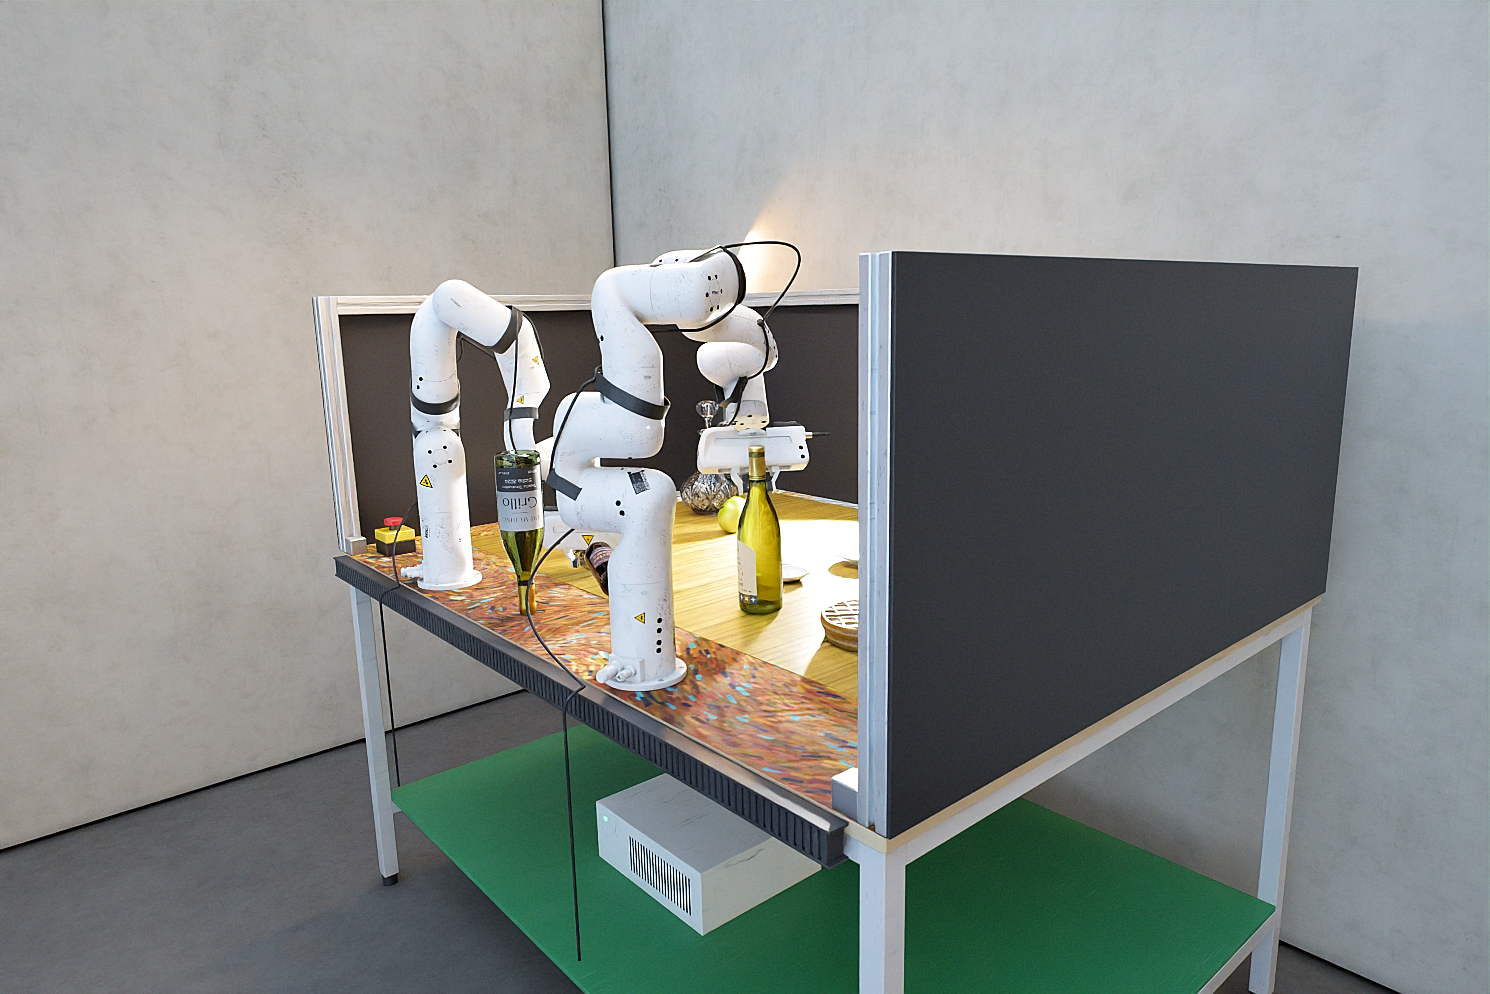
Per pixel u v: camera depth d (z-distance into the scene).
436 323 1.830
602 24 3.422
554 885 1.962
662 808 2.003
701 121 3.118
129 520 2.650
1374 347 1.785
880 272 0.865
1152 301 1.168
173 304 2.651
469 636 1.635
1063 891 1.904
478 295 1.753
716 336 1.547
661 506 1.321
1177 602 1.331
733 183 3.045
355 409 2.205
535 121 3.299
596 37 3.412
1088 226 2.173
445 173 3.113
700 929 1.793
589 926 1.828
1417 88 1.679
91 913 2.289
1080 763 2.394
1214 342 1.297
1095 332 1.090
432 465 1.833
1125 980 1.651
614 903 1.898
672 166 3.263
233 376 2.776
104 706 2.669
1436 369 1.718
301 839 2.595
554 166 3.370
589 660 1.479
